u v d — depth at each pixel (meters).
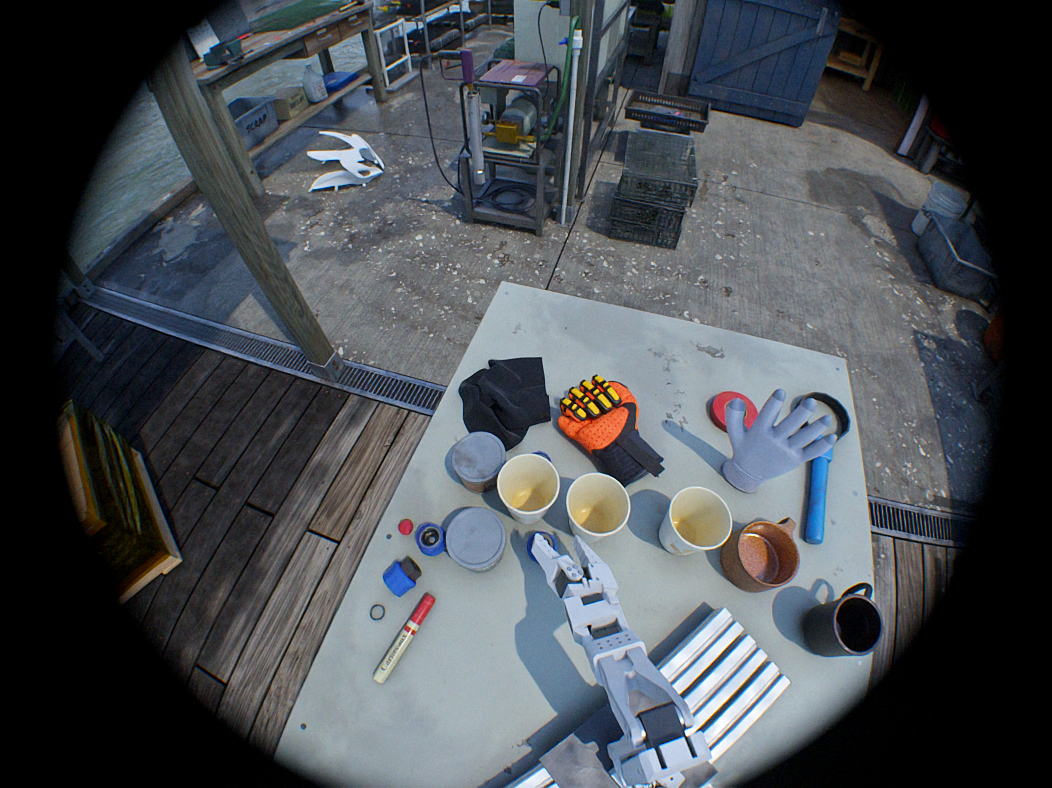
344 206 2.689
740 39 3.212
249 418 1.718
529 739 0.476
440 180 2.877
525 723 0.488
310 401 1.778
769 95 3.485
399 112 3.639
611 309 0.935
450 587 0.592
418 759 0.457
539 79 1.902
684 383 0.814
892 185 3.062
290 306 1.477
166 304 2.146
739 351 0.864
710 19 3.167
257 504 1.493
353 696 0.500
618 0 2.305
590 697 0.507
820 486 0.656
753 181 2.945
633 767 0.284
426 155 3.108
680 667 0.500
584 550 0.538
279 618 1.259
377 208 2.668
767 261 2.376
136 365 1.884
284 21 2.896
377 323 2.053
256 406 1.755
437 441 0.735
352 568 1.370
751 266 2.344
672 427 0.754
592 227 2.546
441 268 2.306
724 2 3.025
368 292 2.187
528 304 0.943
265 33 2.673
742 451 0.632
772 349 0.868
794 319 2.093
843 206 2.796
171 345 1.964
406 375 1.866
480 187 2.819
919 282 2.313
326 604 1.295
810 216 2.690
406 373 1.870
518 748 0.469
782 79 3.342
